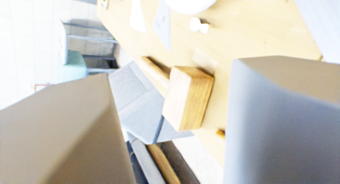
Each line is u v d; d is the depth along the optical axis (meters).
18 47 2.943
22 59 3.042
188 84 0.376
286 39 0.290
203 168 1.721
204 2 0.369
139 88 1.005
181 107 0.395
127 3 0.769
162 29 0.559
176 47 0.511
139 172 2.014
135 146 2.060
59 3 2.892
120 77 1.117
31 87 3.168
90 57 3.335
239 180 0.059
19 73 3.120
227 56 0.377
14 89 3.205
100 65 3.644
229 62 0.374
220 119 0.394
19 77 3.148
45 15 2.890
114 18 0.894
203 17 0.429
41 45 3.059
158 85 0.589
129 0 0.752
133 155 2.156
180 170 1.995
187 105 0.392
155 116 1.030
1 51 2.886
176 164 2.050
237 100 0.054
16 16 2.760
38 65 3.182
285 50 0.291
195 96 0.392
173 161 2.093
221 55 0.389
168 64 0.543
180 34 0.496
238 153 0.058
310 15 0.248
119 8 0.840
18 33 2.860
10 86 3.158
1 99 3.200
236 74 0.054
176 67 0.416
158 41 0.585
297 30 0.278
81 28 3.191
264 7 0.316
